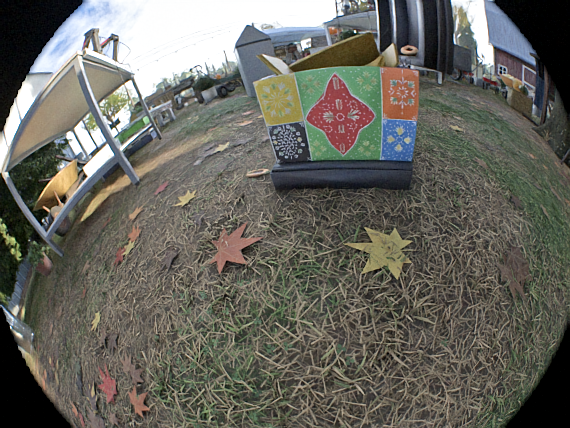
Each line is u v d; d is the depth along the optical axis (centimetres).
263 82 26.1
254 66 143.0
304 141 33.7
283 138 34.2
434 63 14.8
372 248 26.9
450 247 22.3
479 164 32.6
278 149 36.4
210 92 334.1
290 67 36.5
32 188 56.9
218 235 36.4
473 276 17.8
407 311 19.2
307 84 25.1
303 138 33.3
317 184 38.9
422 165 37.5
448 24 7.8
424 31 11.4
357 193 35.5
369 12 85.1
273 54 138.9
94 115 44.2
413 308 19.1
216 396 15.8
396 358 15.3
